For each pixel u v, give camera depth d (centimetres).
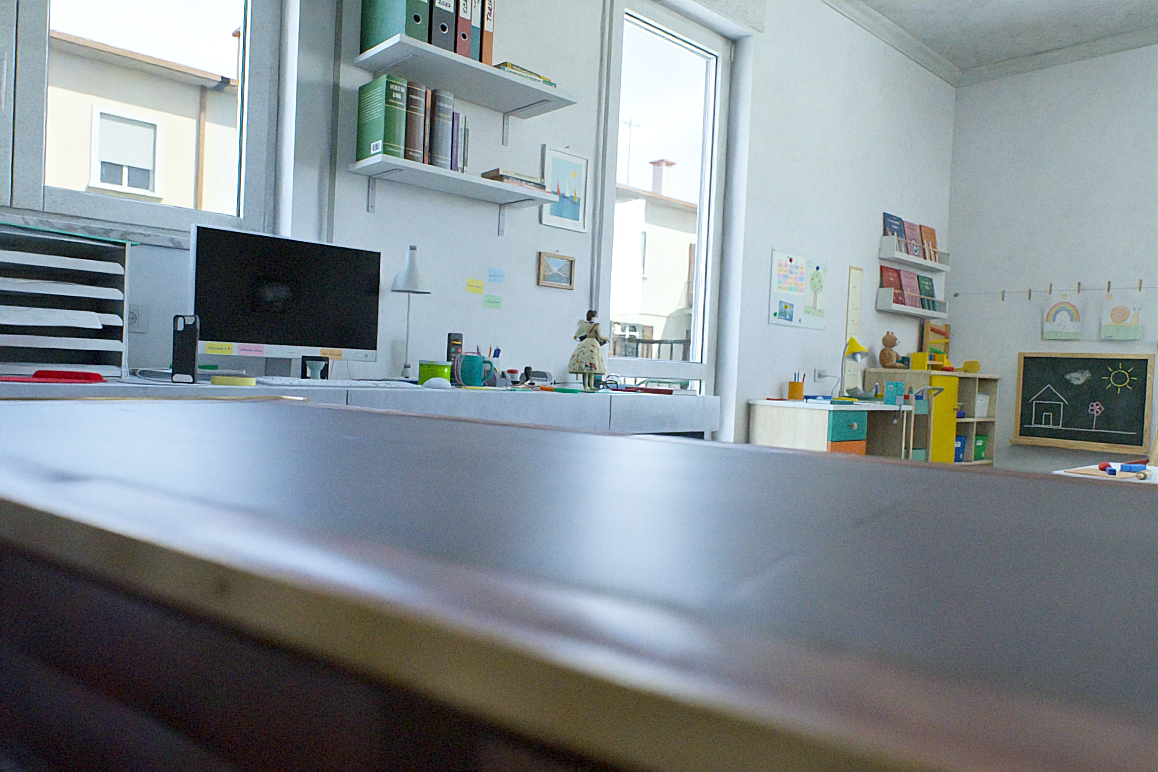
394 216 273.6
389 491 45.9
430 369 235.1
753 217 411.3
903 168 517.5
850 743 15.6
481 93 281.4
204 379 204.7
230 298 219.7
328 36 254.8
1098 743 17.2
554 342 324.8
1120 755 16.6
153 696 32.5
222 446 64.0
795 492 53.1
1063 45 505.6
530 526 37.7
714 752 17.2
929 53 521.9
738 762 16.9
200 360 233.6
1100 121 498.2
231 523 35.2
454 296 291.5
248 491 43.7
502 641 20.4
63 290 179.1
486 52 262.6
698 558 32.8
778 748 16.4
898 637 23.8
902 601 27.7
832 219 462.6
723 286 415.1
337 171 259.1
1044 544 39.2
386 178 268.8
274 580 25.6
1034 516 47.7
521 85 271.5
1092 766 16.1
